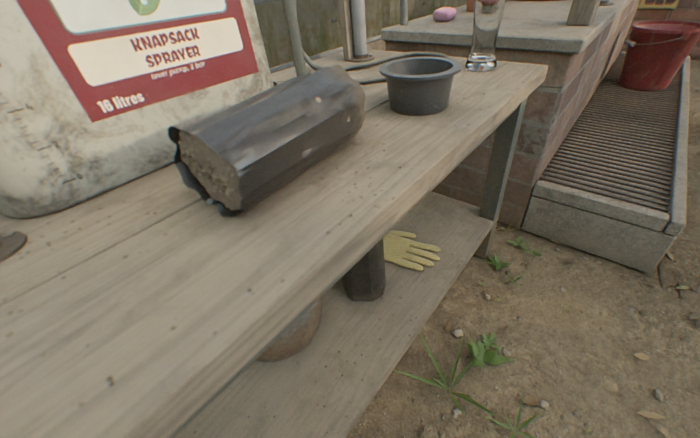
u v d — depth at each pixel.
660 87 1.405
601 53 1.123
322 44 2.272
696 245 0.894
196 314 0.211
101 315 0.215
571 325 0.739
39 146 0.287
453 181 1.049
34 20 0.259
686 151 0.971
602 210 0.815
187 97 0.370
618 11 0.955
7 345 0.201
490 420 0.597
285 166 0.285
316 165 0.360
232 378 0.241
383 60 0.705
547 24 0.796
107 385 0.177
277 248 0.256
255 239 0.266
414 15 3.007
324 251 0.250
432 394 0.640
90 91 0.301
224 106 0.408
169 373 0.180
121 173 0.344
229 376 0.203
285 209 0.297
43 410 0.168
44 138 0.287
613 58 1.693
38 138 0.284
